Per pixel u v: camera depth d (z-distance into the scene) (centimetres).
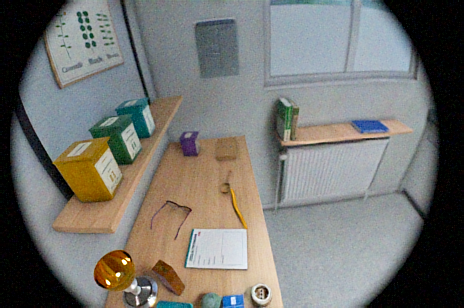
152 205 85.5
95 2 58.1
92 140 43.3
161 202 86.7
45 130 40.6
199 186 93.4
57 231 40.3
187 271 59.1
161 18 96.6
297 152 136.6
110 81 70.7
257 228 70.7
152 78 114.3
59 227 37.4
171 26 99.0
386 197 173.1
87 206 42.3
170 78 114.7
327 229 155.3
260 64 111.5
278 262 137.5
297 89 120.1
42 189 38.1
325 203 179.2
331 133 122.8
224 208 80.4
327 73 119.3
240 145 122.2
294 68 118.3
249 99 123.2
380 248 131.8
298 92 121.2
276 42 109.8
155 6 93.1
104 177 41.6
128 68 85.7
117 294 52.9
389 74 117.2
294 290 118.8
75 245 45.3
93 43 58.8
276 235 157.3
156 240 69.9
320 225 159.7
